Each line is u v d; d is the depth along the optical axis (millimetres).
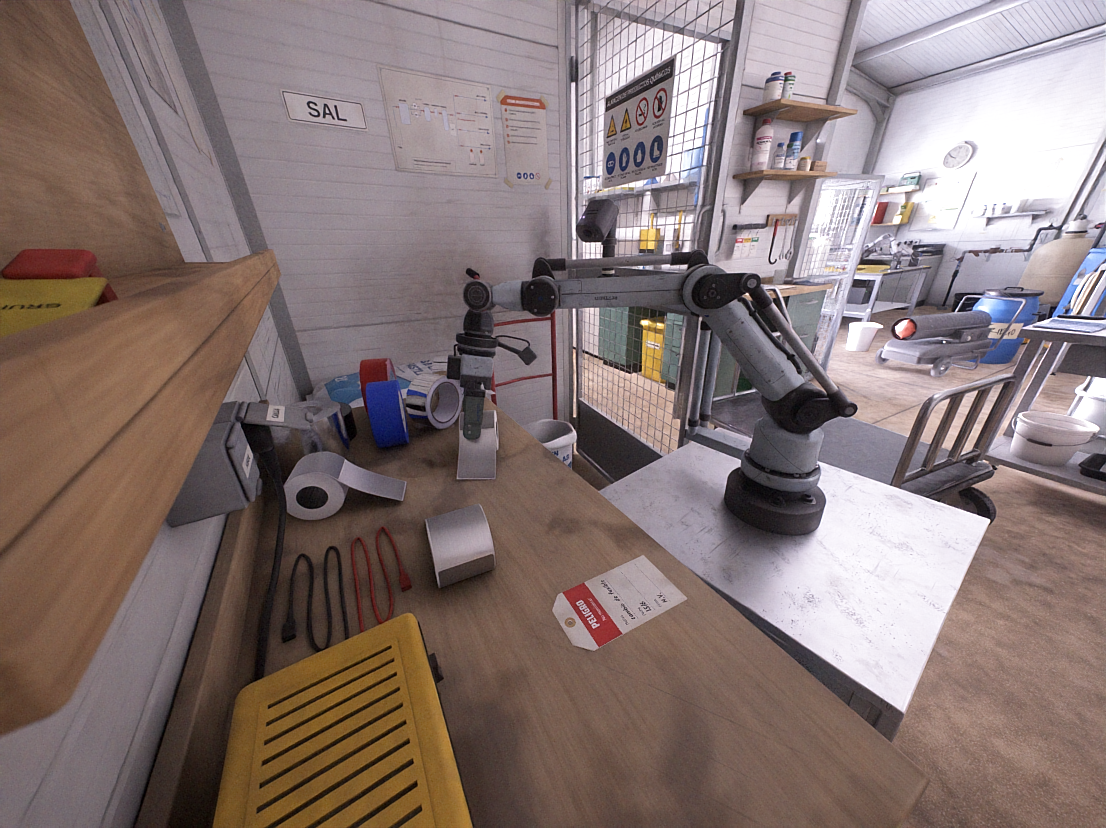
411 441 758
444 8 1495
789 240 2884
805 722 318
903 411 3031
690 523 722
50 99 298
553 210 1937
